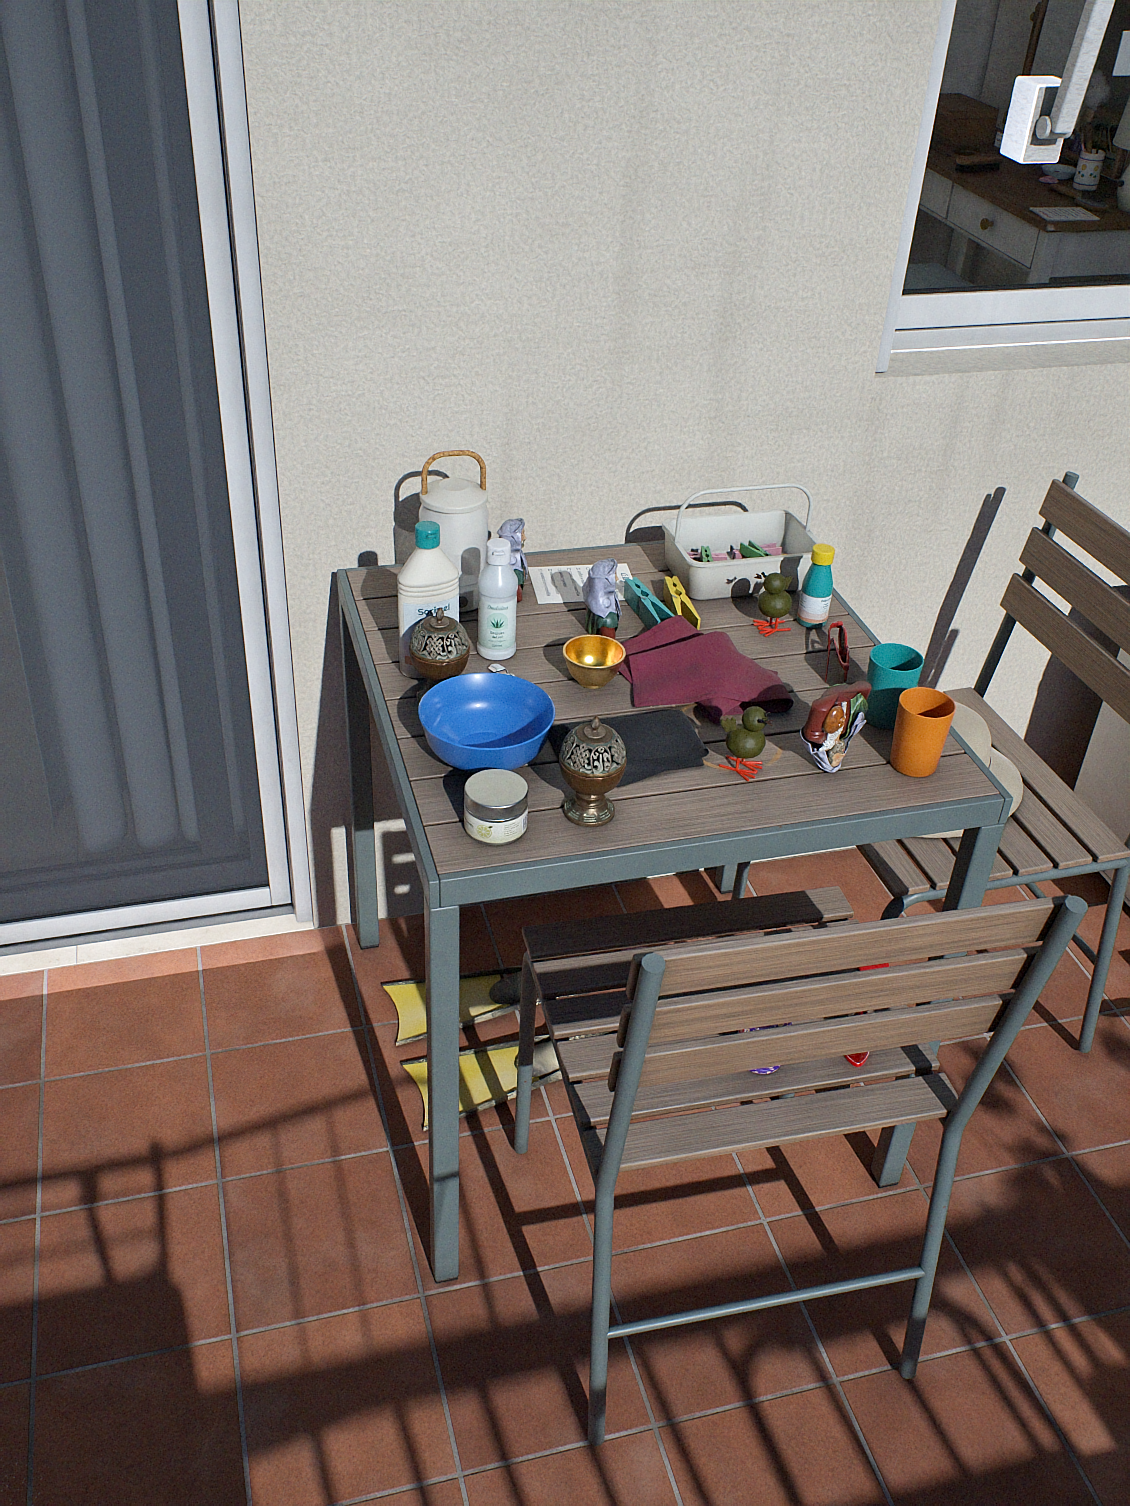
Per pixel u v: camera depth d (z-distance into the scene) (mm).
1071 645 2107
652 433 2074
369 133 1729
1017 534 2371
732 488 1965
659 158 1842
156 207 1781
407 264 1834
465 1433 1744
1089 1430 1785
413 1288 1903
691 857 1563
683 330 1992
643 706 1767
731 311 1995
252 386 1886
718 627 1936
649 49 1759
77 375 1875
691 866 1571
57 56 1656
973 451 2248
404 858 2425
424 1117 2138
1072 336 2299
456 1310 1880
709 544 2086
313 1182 2034
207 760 2287
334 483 1986
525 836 1548
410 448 1986
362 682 2104
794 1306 1908
